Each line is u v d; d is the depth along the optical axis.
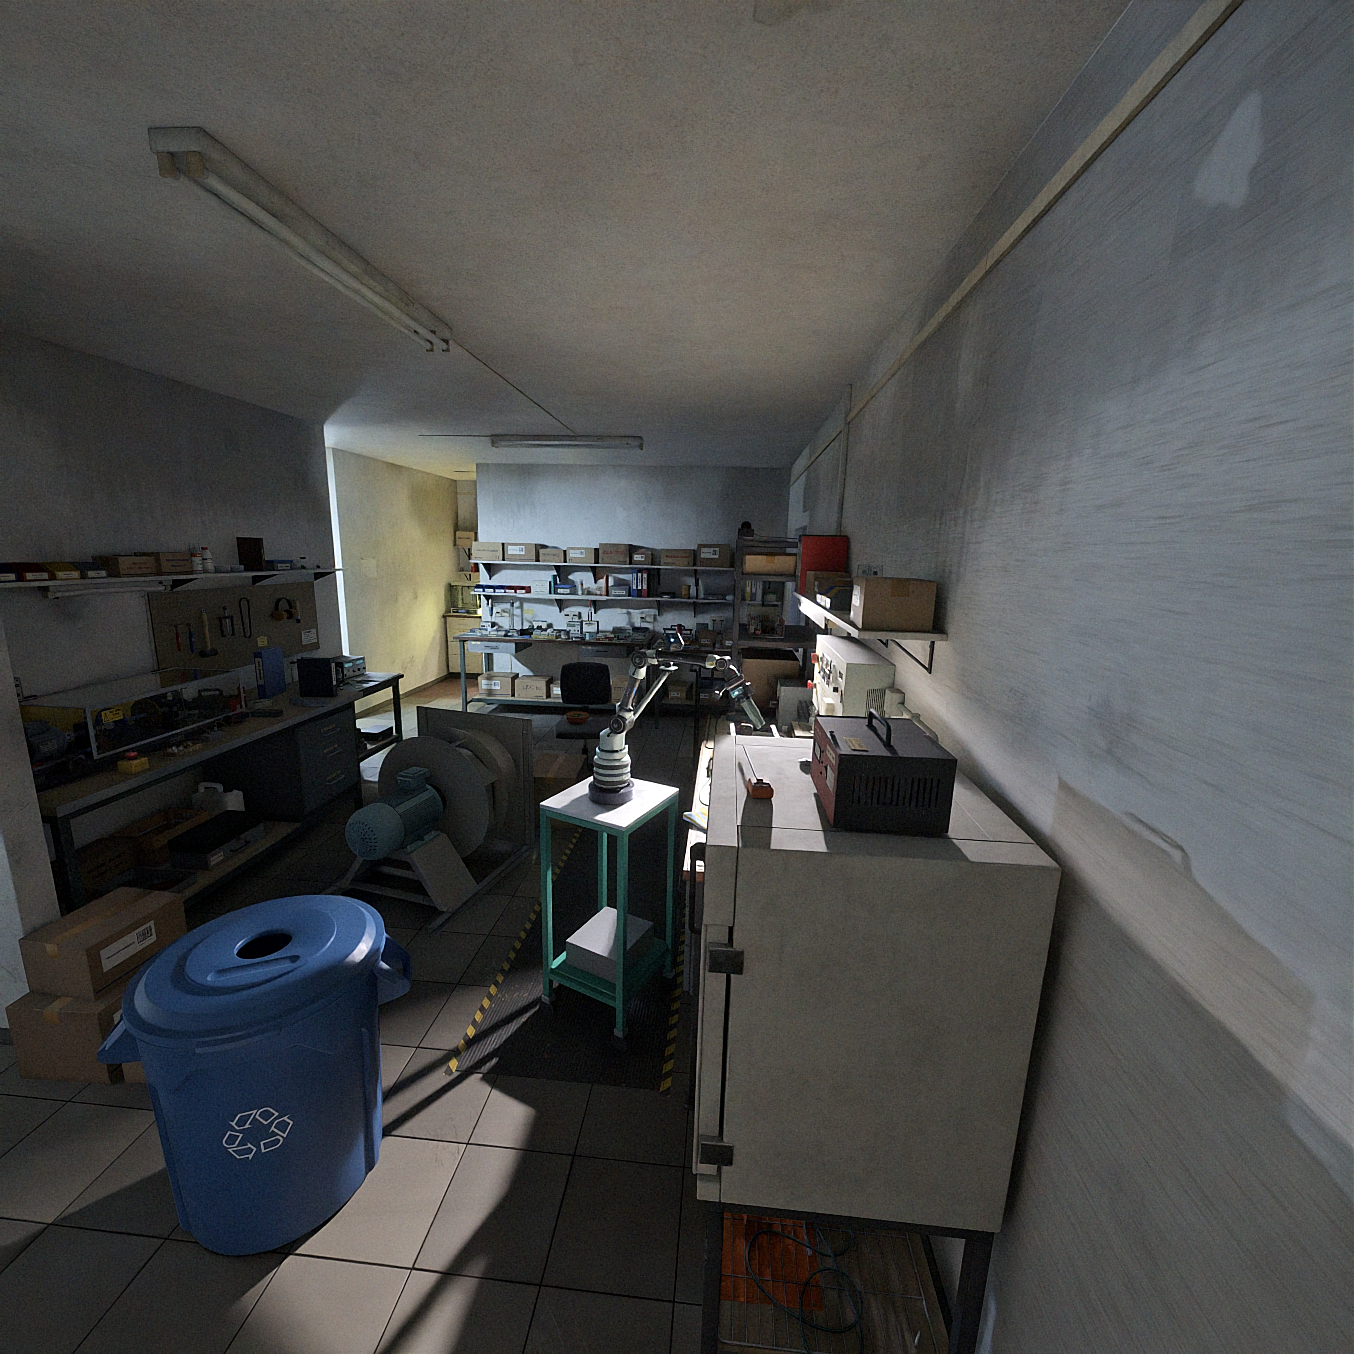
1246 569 0.707
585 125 1.288
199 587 3.668
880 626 1.691
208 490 3.702
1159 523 0.854
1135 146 0.943
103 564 2.992
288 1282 1.524
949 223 1.628
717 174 1.443
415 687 7.551
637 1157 1.861
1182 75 0.847
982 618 1.433
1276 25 0.698
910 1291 1.400
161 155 1.341
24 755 2.084
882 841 1.050
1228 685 0.725
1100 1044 0.934
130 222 1.737
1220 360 0.759
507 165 1.431
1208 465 0.771
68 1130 1.897
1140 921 0.858
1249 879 0.685
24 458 2.735
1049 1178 1.056
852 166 1.400
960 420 1.627
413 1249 1.603
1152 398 0.880
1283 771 0.650
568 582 6.791
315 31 1.069
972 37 1.045
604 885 2.642
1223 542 0.742
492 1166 1.822
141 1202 1.698
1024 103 1.192
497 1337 1.429
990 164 1.380
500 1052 2.227
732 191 1.510
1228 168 0.759
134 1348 1.393
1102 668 0.969
